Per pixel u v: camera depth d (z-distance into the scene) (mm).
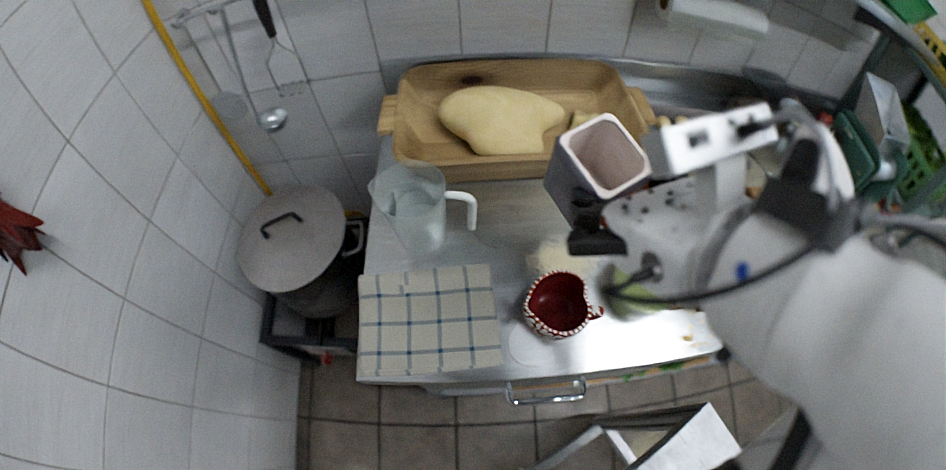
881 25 408
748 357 131
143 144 612
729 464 133
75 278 408
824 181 116
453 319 583
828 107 804
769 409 1147
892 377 52
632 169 345
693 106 842
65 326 364
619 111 729
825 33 593
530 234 663
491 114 687
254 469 895
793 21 601
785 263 106
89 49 391
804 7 552
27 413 211
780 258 119
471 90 697
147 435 514
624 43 763
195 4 577
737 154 162
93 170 462
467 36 761
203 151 853
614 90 748
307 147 1054
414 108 760
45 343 304
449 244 659
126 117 545
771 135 162
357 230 1510
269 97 866
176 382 665
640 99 701
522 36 762
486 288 604
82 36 360
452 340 565
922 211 548
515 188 716
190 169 800
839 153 122
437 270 619
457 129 716
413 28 736
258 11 559
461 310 591
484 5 691
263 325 1030
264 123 836
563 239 655
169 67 665
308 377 1357
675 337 550
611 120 324
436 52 797
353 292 994
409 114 725
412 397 1318
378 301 601
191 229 805
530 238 659
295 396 1292
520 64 771
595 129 351
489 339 563
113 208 526
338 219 871
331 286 883
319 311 946
